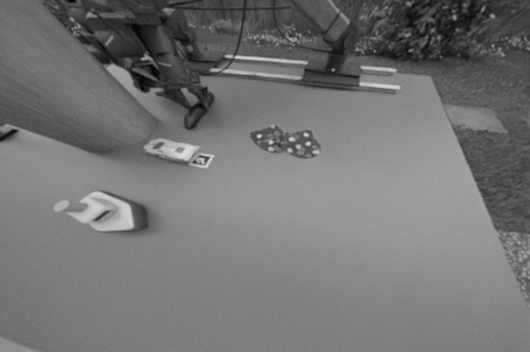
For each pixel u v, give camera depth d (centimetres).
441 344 20.7
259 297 23.5
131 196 32.6
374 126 42.9
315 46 248.6
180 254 26.8
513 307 22.6
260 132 41.3
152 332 21.7
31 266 26.1
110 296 23.8
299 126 43.3
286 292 23.8
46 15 22.2
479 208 30.4
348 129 42.4
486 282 24.2
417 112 45.8
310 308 22.8
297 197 32.1
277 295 23.6
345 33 40.7
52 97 24.6
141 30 27.7
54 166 37.0
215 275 25.1
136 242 27.9
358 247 27.0
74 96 26.4
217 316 22.5
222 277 24.9
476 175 119.8
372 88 51.2
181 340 21.2
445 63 210.8
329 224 29.1
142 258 26.5
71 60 24.6
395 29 200.8
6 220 30.3
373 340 21.0
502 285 23.9
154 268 25.7
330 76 52.5
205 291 24.0
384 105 47.7
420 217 29.6
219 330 21.7
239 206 31.2
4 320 22.5
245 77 56.7
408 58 223.8
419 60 219.9
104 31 25.9
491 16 157.1
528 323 21.7
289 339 21.1
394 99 49.3
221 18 292.6
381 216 29.8
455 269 25.1
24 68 21.0
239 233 28.5
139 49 28.7
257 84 54.9
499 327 21.5
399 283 24.2
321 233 28.3
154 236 28.4
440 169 35.2
